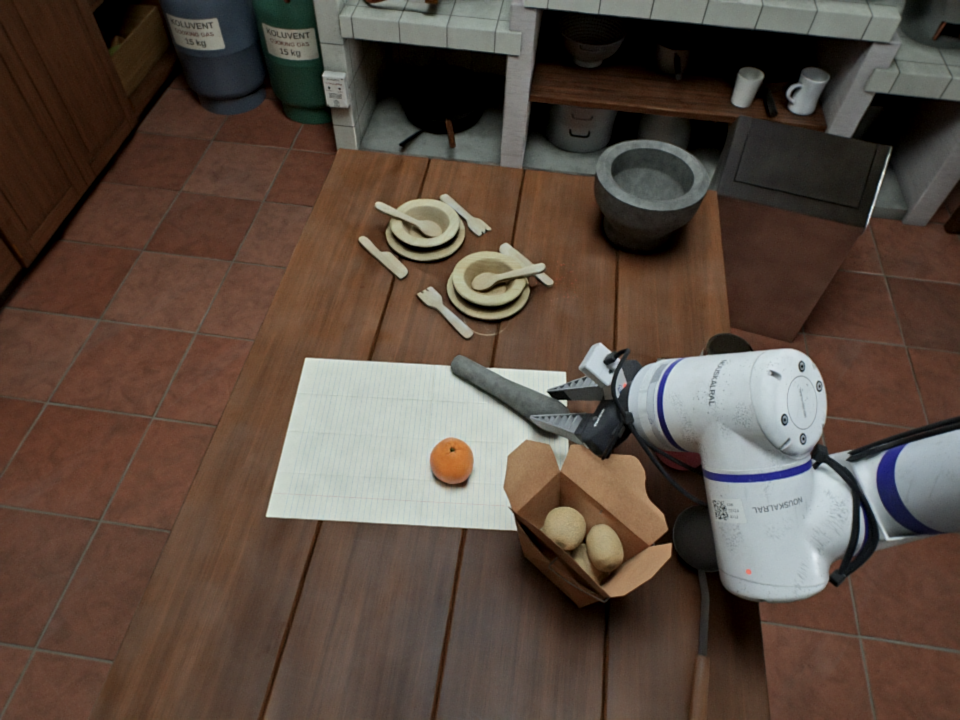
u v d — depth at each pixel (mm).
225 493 873
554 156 2533
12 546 1644
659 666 763
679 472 910
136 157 2541
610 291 1104
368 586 807
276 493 875
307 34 2385
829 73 2248
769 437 604
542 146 2567
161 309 2103
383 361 1007
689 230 1197
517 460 747
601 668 760
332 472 895
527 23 2059
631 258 1151
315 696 735
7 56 1905
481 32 2091
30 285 2146
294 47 2414
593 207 1226
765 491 624
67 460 1785
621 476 744
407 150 2529
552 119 2508
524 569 825
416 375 992
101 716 718
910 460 600
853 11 1906
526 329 1051
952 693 1506
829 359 2060
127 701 727
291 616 787
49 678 1472
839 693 1499
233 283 2176
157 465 1783
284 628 776
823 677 1518
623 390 772
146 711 722
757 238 1844
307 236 1160
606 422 771
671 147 1128
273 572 814
